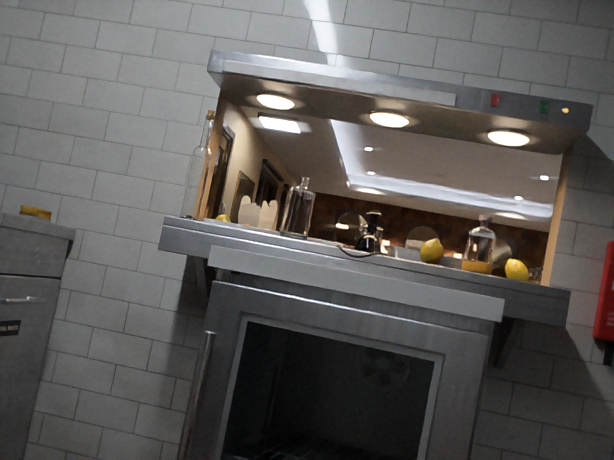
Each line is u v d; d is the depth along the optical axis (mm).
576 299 2105
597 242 2112
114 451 2247
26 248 2058
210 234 1963
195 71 2329
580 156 2142
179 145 2313
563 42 2180
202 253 1961
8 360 2067
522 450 2085
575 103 1963
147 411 2245
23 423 2230
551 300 1827
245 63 2088
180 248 1970
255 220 2421
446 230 11545
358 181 10925
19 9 2435
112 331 2284
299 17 2300
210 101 2313
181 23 2352
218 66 2110
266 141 8342
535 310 1830
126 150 2335
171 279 2274
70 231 2278
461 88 2008
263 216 2428
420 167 9347
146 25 2367
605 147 2134
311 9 2297
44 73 2400
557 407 2083
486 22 2217
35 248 2109
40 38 2414
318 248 1919
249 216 2436
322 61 2276
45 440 2280
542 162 7756
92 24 2394
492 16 2217
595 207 2122
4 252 1946
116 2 2390
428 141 7813
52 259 2227
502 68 2197
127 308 2285
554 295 1827
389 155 8967
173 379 2243
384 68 2247
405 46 2244
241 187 7508
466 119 2085
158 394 2245
